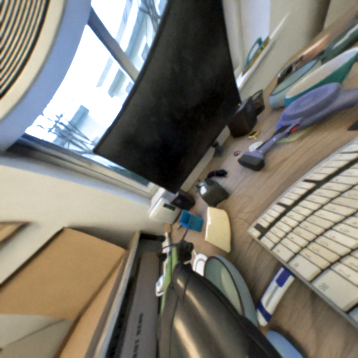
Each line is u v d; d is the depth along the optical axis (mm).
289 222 205
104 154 246
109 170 522
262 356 63
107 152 247
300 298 184
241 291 183
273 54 572
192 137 326
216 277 249
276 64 613
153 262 553
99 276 485
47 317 579
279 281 191
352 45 389
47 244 447
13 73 326
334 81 287
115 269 494
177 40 239
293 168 271
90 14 388
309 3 576
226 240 267
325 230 186
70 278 471
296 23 582
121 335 379
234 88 330
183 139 315
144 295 436
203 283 84
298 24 588
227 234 277
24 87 333
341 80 289
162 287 327
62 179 397
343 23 477
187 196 489
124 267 432
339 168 216
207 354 68
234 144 528
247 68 530
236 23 553
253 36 565
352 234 170
